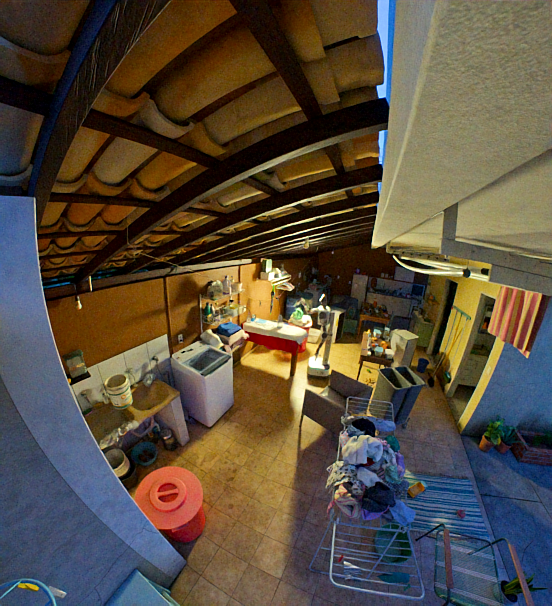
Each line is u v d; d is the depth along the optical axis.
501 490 1.347
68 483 0.410
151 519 0.961
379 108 0.418
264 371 4.146
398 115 0.215
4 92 0.136
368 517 0.921
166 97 0.344
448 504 1.400
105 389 1.643
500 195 0.437
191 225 1.460
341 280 9.159
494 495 1.325
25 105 0.172
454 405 2.975
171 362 2.559
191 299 2.870
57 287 1.300
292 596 0.844
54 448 0.391
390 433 2.587
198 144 0.544
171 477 1.312
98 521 0.479
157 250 1.637
